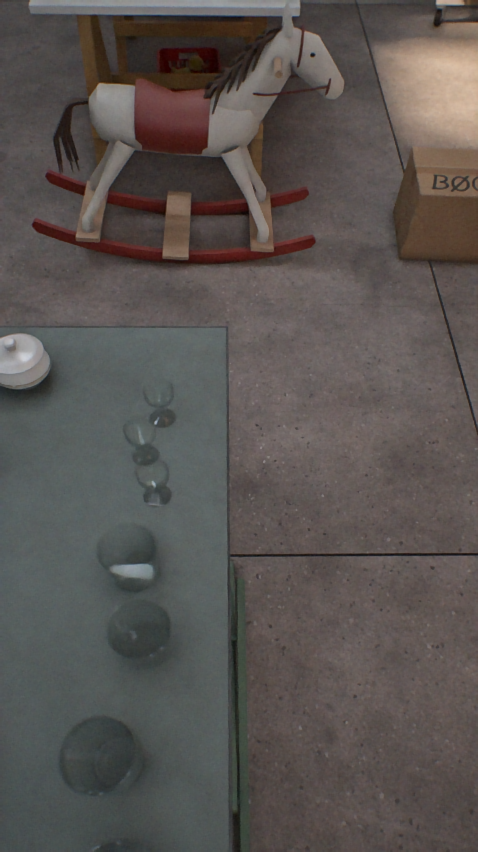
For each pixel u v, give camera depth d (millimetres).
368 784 1343
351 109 2920
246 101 1870
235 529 1683
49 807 696
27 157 2665
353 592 1586
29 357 978
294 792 1332
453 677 1471
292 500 1735
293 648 1505
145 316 2135
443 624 1543
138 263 2289
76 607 826
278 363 2021
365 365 2021
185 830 686
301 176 2611
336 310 2163
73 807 697
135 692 767
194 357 1079
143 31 2877
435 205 2102
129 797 703
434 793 1334
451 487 1766
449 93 3015
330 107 2928
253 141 2437
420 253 2287
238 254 2256
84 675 777
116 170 2019
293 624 1538
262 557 1638
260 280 2245
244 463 1803
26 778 712
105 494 924
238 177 2046
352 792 1334
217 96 1849
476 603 1574
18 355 977
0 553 868
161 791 707
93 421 999
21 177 2583
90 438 980
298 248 2234
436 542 1668
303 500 1736
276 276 2258
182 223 2318
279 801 1322
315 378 1987
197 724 747
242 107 1883
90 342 1096
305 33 1745
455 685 1461
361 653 1500
